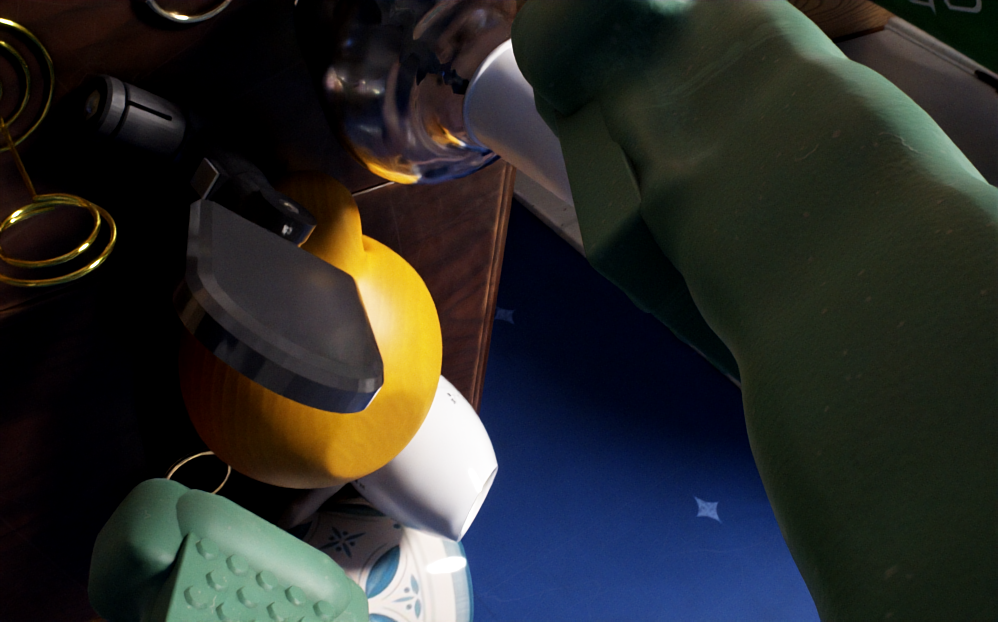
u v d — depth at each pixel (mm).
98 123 230
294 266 212
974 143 1267
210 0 248
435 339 311
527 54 81
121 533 106
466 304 410
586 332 868
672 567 685
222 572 106
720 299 50
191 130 249
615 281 62
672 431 787
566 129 81
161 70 252
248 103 277
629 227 60
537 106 89
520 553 680
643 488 738
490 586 656
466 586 397
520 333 857
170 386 324
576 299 902
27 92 228
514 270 924
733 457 773
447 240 375
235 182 238
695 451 773
